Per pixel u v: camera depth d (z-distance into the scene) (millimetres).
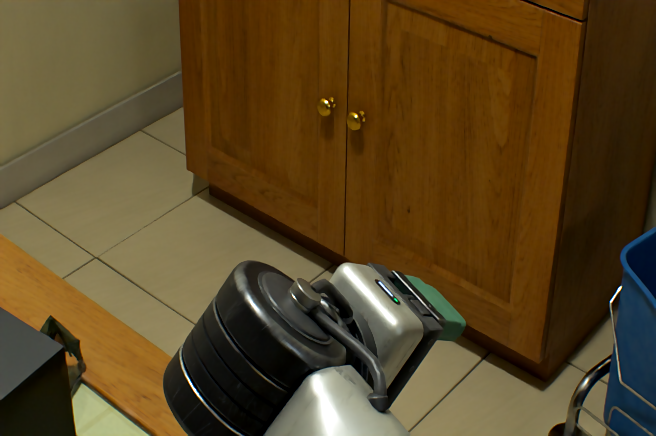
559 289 1954
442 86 1911
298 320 523
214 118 2367
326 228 2248
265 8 2131
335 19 2018
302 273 2343
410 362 624
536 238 1895
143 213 2508
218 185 2434
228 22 2217
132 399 900
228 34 2231
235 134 2332
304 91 2148
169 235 2440
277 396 517
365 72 2018
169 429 874
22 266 1037
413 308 624
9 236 2425
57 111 2567
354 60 2025
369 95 2033
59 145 2591
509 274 1976
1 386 730
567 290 1988
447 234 2033
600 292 2141
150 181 2612
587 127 1820
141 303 2252
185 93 2393
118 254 2381
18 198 2540
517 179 1884
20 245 2400
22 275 1026
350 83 2054
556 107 1767
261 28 2160
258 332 509
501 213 1930
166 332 2182
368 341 588
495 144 1881
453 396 2055
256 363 511
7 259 1045
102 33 2600
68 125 2610
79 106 2618
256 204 2370
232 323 516
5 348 760
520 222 1908
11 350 758
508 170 1885
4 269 1033
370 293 600
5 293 1004
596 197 1956
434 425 1994
